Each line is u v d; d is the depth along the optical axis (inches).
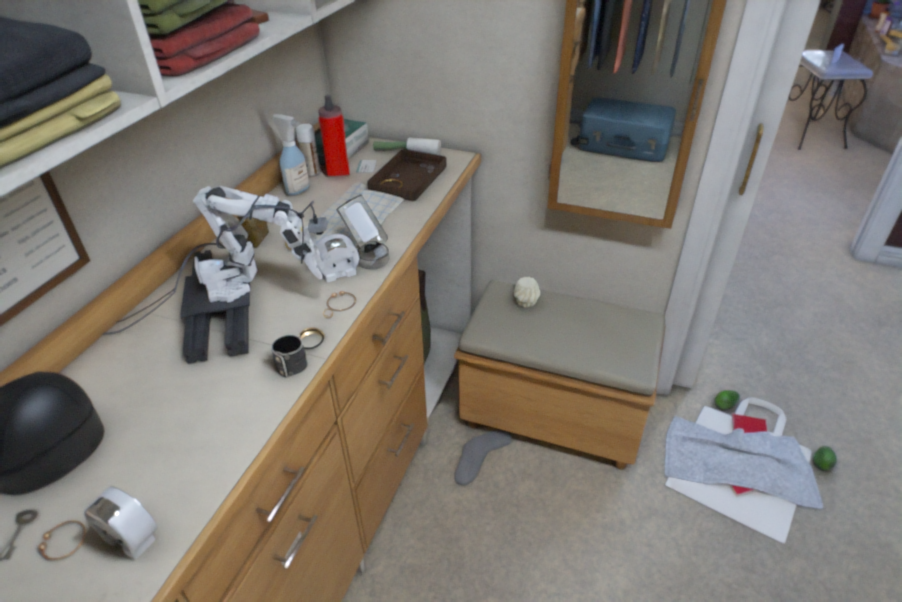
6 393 40.53
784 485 80.79
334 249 57.90
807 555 75.02
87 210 51.61
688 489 81.91
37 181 46.64
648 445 87.84
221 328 54.82
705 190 73.48
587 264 86.02
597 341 78.11
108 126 37.30
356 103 83.07
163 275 59.73
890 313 108.99
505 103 75.98
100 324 53.80
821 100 165.88
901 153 109.03
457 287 94.87
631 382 73.01
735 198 75.13
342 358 53.14
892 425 90.01
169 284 59.84
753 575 73.21
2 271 45.50
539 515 79.61
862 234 119.98
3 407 39.90
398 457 75.60
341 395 56.05
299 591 56.10
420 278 81.52
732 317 108.71
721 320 108.14
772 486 80.72
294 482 47.63
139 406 47.95
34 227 47.16
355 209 61.48
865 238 118.57
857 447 87.11
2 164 32.66
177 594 37.72
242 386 49.43
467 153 80.53
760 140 68.56
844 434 88.88
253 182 70.02
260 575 48.52
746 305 111.17
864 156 154.88
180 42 42.56
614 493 81.94
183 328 54.88
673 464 84.89
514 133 77.96
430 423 91.39
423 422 82.76
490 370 80.36
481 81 75.33
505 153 80.05
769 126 68.95
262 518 46.98
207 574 41.50
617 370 74.18
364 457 64.70
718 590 71.90
